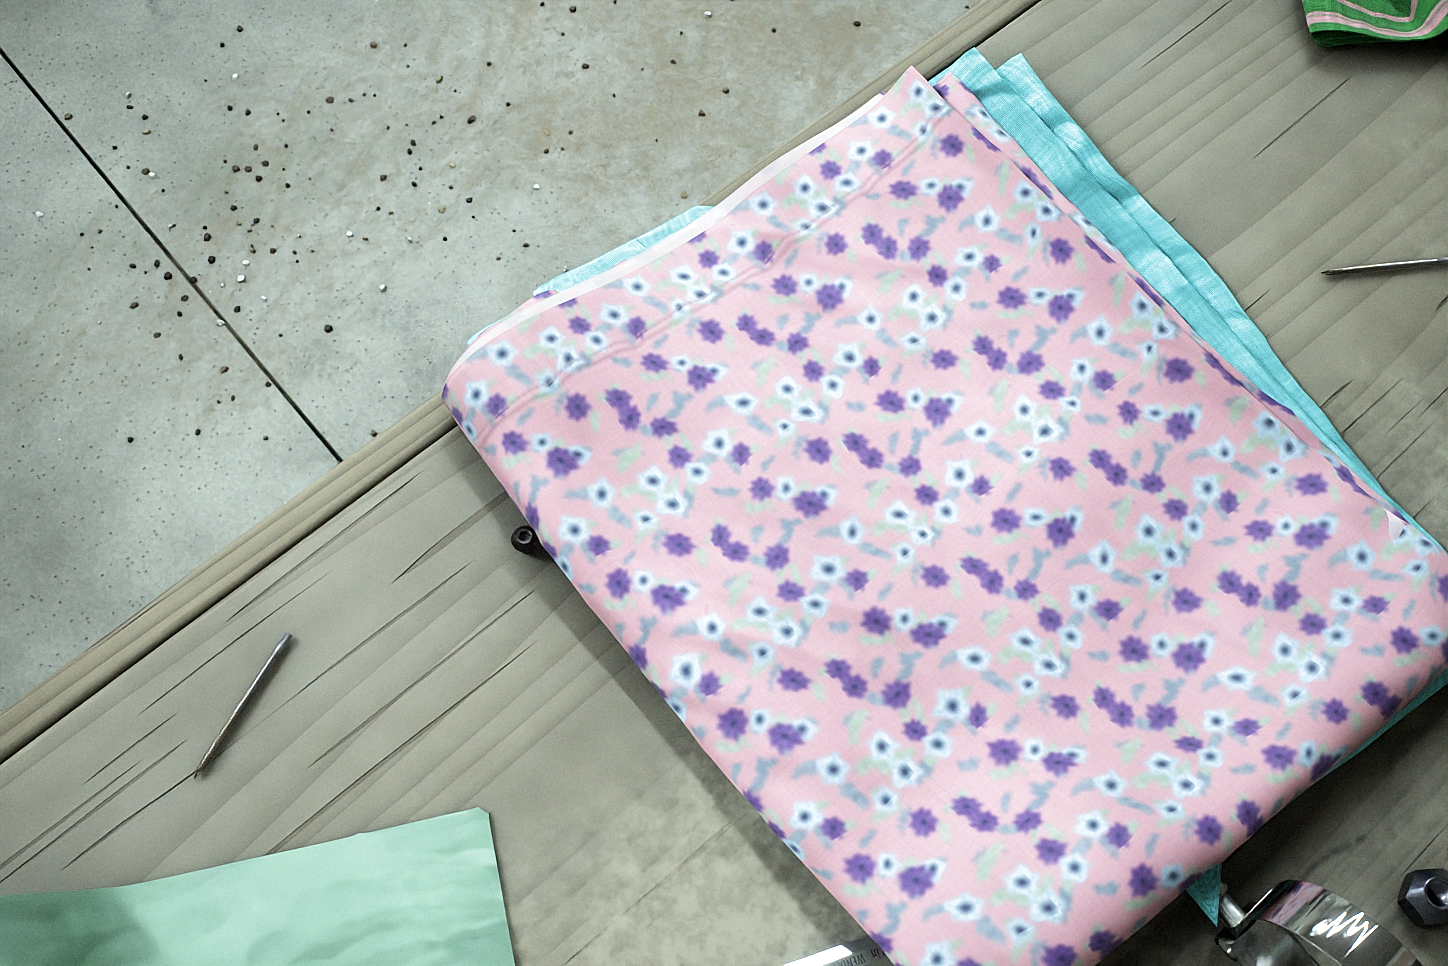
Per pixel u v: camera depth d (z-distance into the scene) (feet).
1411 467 2.065
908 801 1.806
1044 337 2.070
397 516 2.017
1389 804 1.880
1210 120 2.290
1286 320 2.153
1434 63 2.342
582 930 1.809
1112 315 2.061
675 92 5.844
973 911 1.708
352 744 1.895
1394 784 1.890
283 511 2.021
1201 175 2.250
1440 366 2.128
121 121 5.764
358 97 5.818
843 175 2.180
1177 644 1.902
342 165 5.693
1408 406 2.102
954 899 1.722
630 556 1.921
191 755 1.886
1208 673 1.875
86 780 1.871
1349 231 2.215
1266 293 2.171
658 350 2.050
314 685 1.924
